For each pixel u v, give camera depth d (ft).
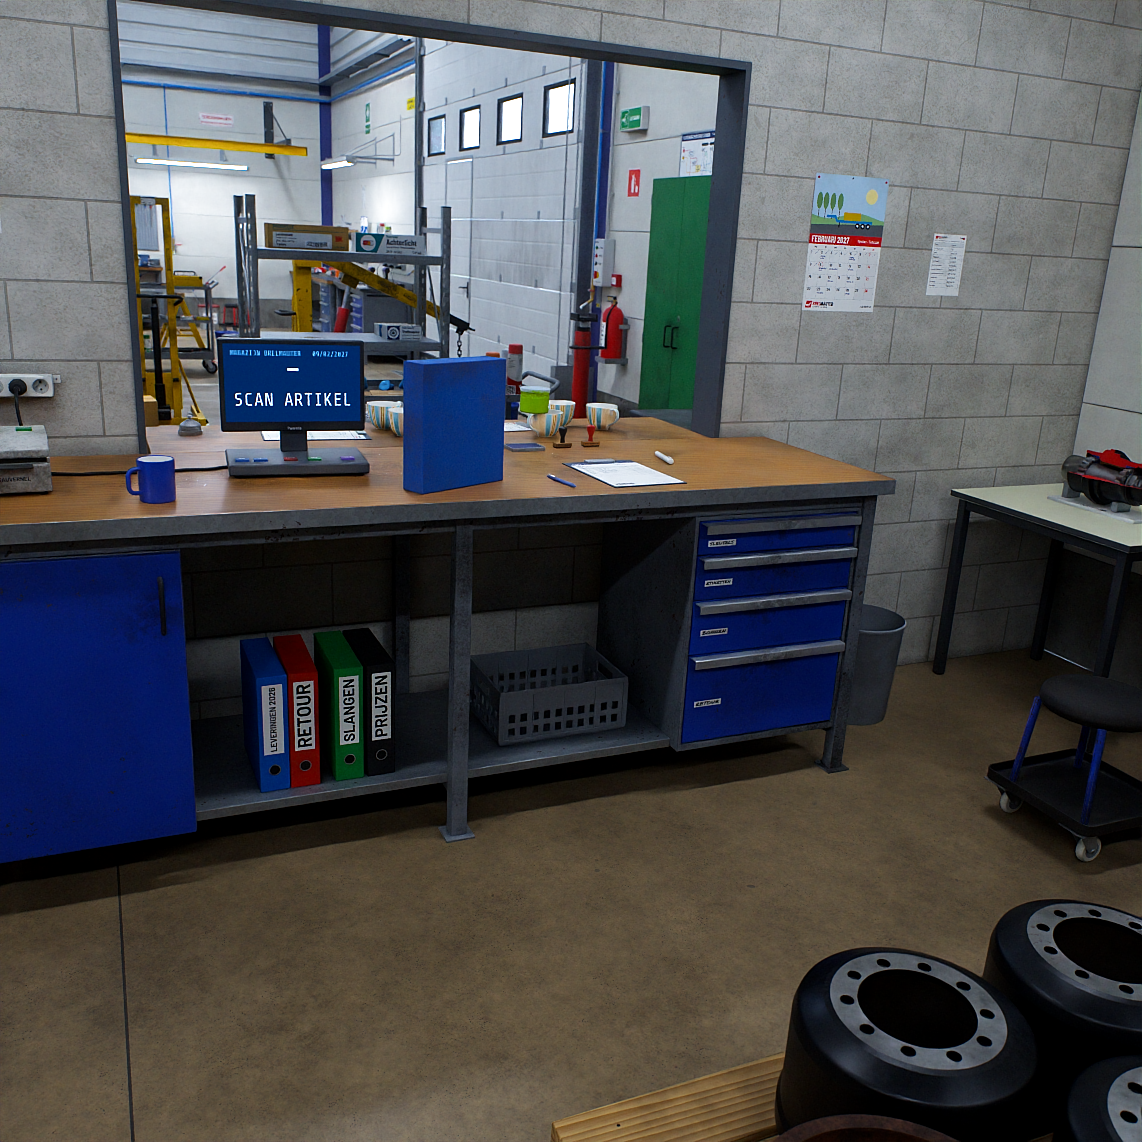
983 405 13.471
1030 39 12.181
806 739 11.892
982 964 8.239
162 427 10.901
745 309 11.702
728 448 11.402
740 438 12.045
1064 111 12.664
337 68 48.844
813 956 8.227
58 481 8.480
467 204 35.476
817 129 11.424
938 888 9.205
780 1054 6.542
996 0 11.854
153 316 24.493
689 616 9.941
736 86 11.068
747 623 10.238
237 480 8.827
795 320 11.999
